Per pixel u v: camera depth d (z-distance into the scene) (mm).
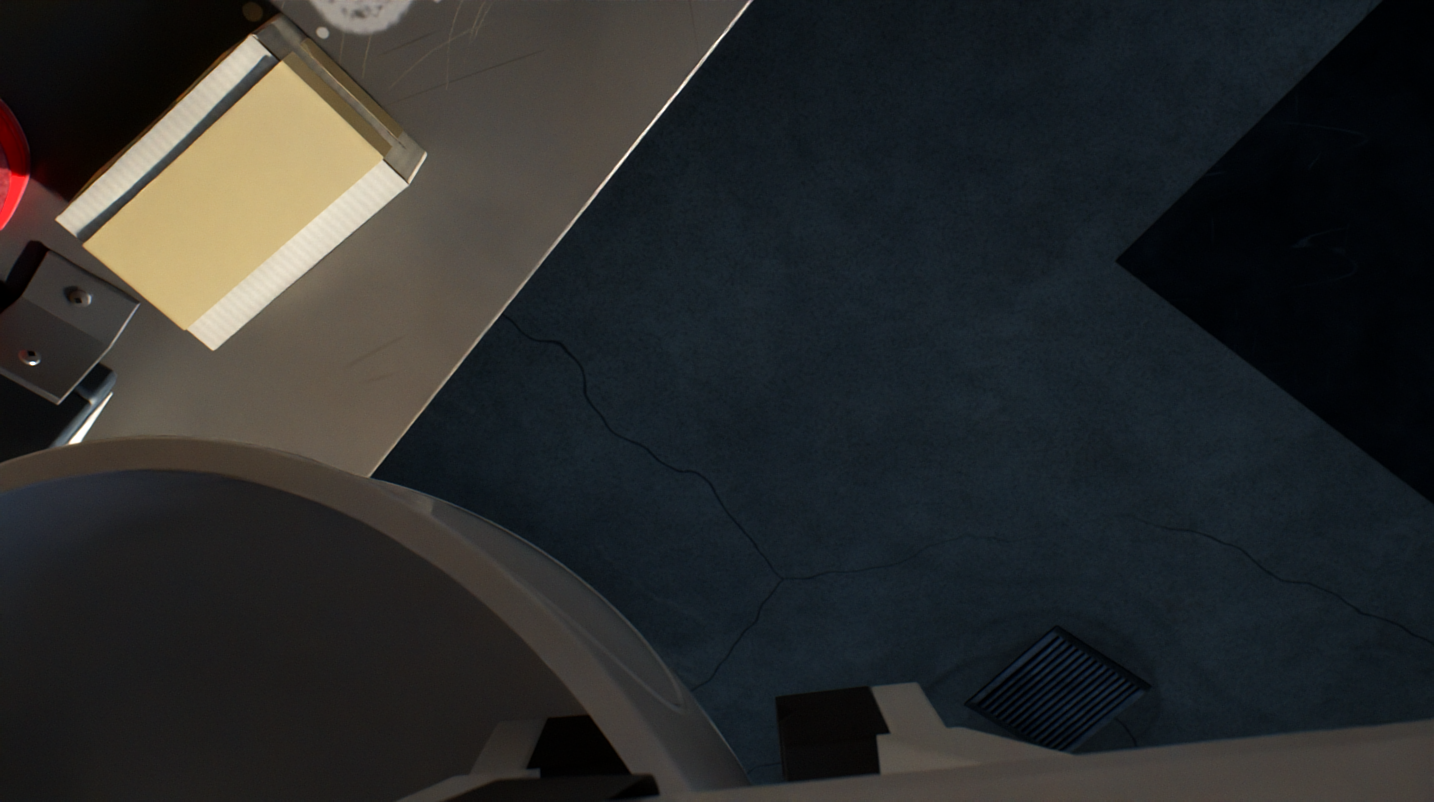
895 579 1629
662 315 1455
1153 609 1653
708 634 1669
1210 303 1446
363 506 104
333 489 105
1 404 419
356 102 416
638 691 101
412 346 472
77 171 441
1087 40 1313
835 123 1352
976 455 1543
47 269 454
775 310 1453
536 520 1584
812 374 1491
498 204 447
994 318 1458
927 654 1686
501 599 98
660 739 92
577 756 101
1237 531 1597
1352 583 1635
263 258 421
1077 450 1541
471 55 423
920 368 1488
